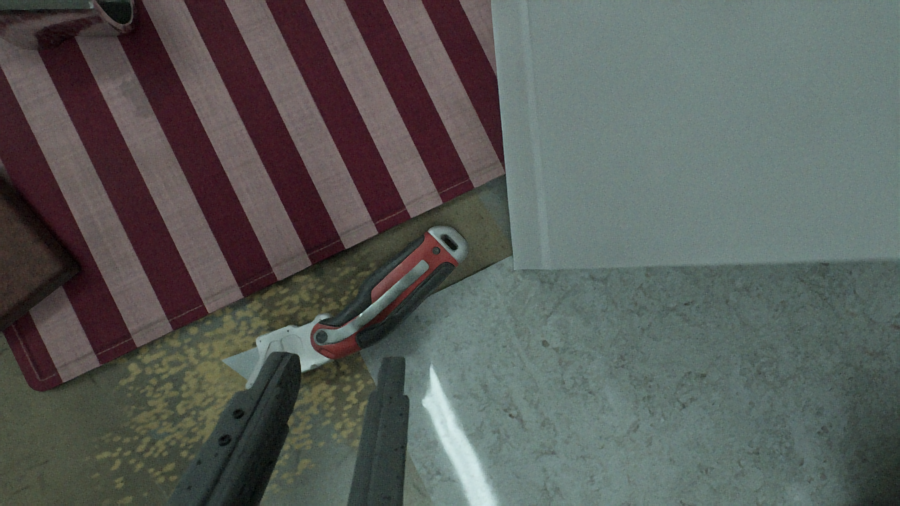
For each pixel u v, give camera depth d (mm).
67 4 184
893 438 242
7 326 204
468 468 223
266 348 209
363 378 223
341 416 221
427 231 229
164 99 216
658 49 83
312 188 220
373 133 224
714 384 236
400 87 226
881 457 241
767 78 59
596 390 230
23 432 209
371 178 223
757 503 235
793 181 56
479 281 228
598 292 233
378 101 225
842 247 50
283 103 221
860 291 245
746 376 237
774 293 240
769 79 58
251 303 220
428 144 226
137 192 214
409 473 223
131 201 213
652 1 84
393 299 199
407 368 223
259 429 124
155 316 212
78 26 196
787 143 56
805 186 54
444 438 223
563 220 145
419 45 228
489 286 228
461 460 223
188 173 216
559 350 230
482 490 223
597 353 231
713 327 237
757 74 60
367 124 224
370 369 222
